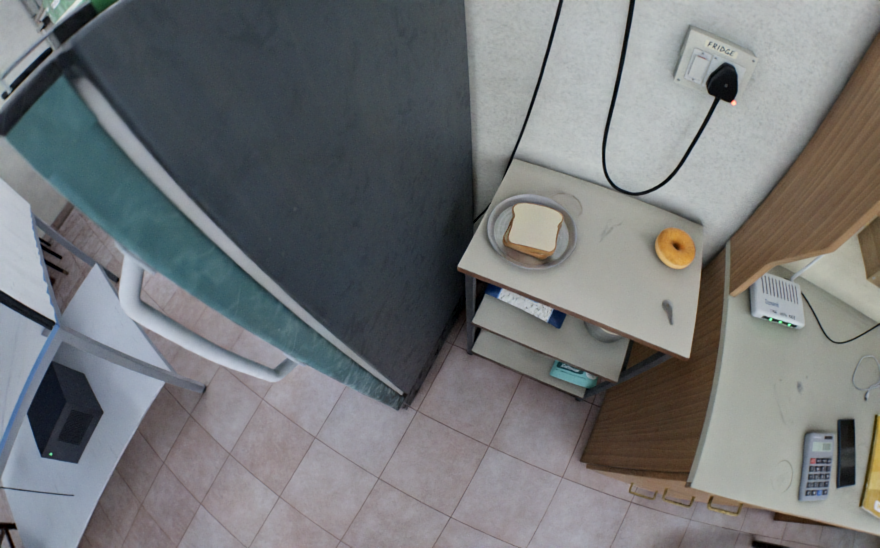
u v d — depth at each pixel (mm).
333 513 1086
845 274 417
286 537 1043
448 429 1206
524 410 1198
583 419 1139
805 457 335
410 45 415
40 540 761
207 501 1131
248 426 1299
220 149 245
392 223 572
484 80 682
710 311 624
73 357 1332
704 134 495
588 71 542
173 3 155
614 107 572
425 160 594
